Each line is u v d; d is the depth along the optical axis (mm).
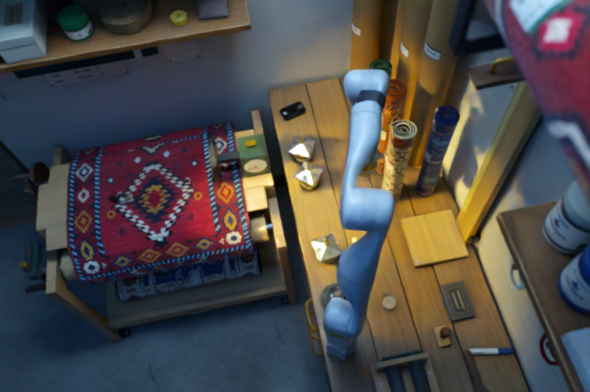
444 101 1665
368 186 1927
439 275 1746
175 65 1983
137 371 2442
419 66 1656
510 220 1010
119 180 2011
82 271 1920
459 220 1783
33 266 1882
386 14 1811
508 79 1047
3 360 2497
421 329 1661
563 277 918
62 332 2550
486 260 1722
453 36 678
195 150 2067
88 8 1646
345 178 1108
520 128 1237
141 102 2119
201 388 2391
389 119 1652
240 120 2339
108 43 1566
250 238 1954
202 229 1934
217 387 2390
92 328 2553
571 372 869
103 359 2477
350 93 1210
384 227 1078
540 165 1260
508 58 1027
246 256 2367
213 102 2202
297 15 1890
